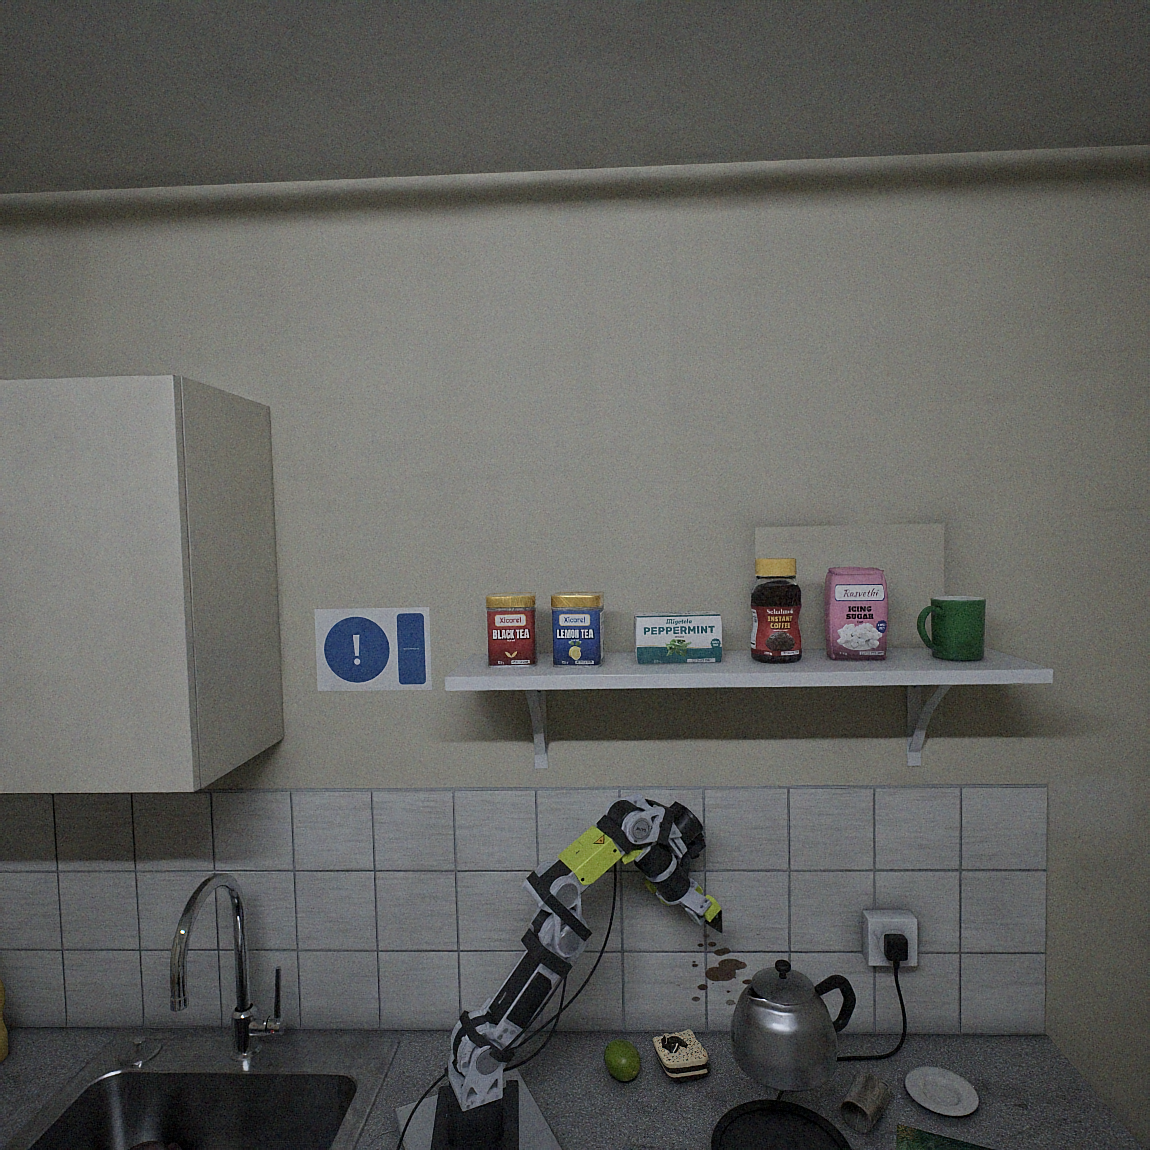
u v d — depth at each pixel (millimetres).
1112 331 1319
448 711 1407
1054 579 1346
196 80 1058
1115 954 1377
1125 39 1012
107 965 1456
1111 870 1369
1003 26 980
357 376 1381
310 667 1414
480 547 1388
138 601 1110
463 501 1385
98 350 1399
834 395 1345
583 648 1226
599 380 1362
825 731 1378
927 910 1380
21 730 1129
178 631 1110
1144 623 1343
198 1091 1337
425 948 1426
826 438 1350
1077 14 959
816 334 1341
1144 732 1353
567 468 1373
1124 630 1345
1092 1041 1388
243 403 1290
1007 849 1368
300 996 1446
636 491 1370
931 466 1345
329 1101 1326
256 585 1324
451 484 1384
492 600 1237
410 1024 1435
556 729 1400
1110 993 1381
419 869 1419
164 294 1388
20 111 1125
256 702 1316
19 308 1401
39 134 1190
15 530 1113
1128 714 1353
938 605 1227
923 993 1389
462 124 1187
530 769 1406
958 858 1373
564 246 1352
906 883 1379
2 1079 1331
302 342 1382
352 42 984
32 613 1118
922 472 1346
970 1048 1356
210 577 1176
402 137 1222
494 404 1373
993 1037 1384
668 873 1269
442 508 1387
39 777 1132
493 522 1384
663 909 1402
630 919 1405
